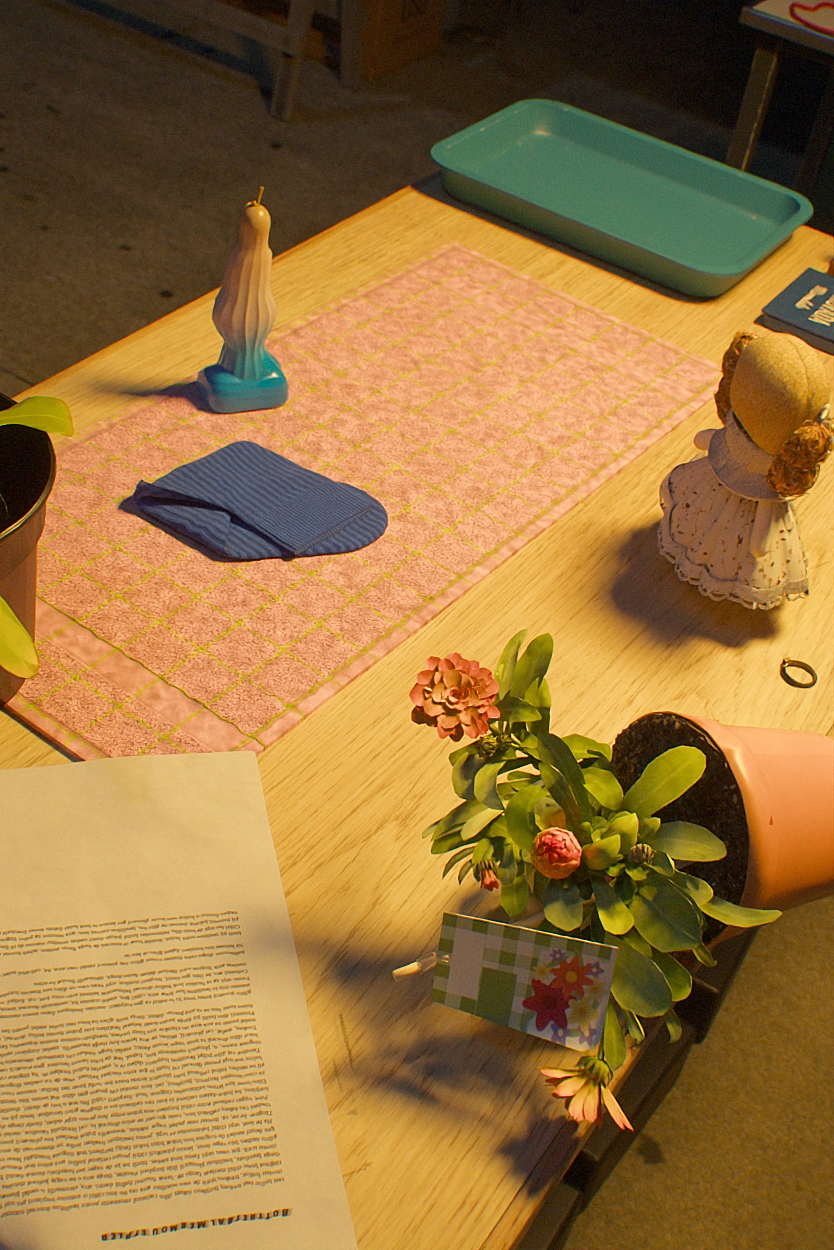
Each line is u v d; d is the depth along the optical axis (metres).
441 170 1.458
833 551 1.114
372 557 1.026
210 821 0.834
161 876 0.804
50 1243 0.647
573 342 1.282
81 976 0.751
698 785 0.776
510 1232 0.682
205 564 0.996
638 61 3.904
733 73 3.933
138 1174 0.678
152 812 0.831
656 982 0.698
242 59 3.549
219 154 3.153
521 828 0.746
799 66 4.045
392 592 1.001
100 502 1.029
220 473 1.050
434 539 1.050
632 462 1.165
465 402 1.188
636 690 0.968
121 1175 0.676
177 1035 0.733
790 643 1.026
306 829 0.843
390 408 1.166
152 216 2.910
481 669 0.764
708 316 1.359
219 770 0.860
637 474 1.153
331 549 1.020
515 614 1.008
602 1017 0.710
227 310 1.089
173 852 0.816
